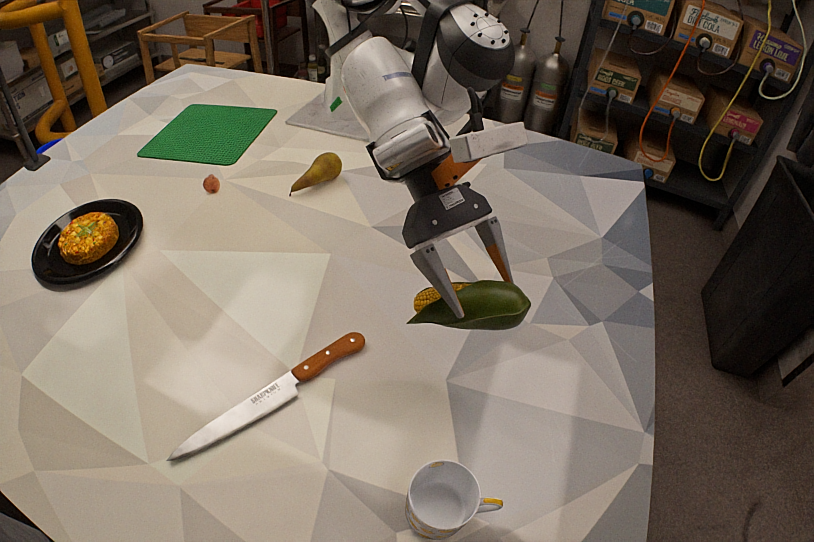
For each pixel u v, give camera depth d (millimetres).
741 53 1630
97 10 2649
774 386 1442
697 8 1583
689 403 1487
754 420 1433
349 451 561
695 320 1778
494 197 968
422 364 665
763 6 1717
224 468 525
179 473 512
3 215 823
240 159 1008
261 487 515
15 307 655
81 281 695
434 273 490
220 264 772
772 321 1323
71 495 462
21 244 765
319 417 591
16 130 2134
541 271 820
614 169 1107
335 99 1120
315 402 607
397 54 516
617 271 836
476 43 449
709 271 2012
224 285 740
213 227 839
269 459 542
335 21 972
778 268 1277
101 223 773
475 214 530
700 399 1499
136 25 3044
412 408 613
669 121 1982
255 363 641
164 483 499
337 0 554
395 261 810
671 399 1498
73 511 448
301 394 613
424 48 492
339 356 650
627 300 784
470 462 562
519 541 490
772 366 1495
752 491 1233
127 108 1186
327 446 563
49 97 2374
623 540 489
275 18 2254
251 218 864
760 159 1883
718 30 1607
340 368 649
